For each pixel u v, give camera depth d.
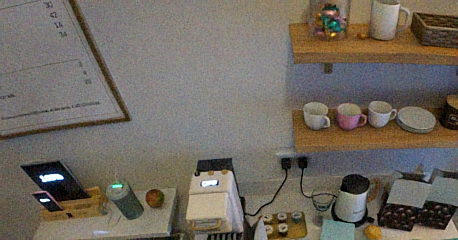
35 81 0.750
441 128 0.960
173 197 1.198
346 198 1.119
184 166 1.140
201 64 0.819
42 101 0.806
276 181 1.258
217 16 0.716
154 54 0.772
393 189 1.055
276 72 0.870
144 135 0.995
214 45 0.779
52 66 0.727
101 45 0.722
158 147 1.047
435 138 0.927
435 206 1.147
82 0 0.619
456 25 0.746
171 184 1.213
